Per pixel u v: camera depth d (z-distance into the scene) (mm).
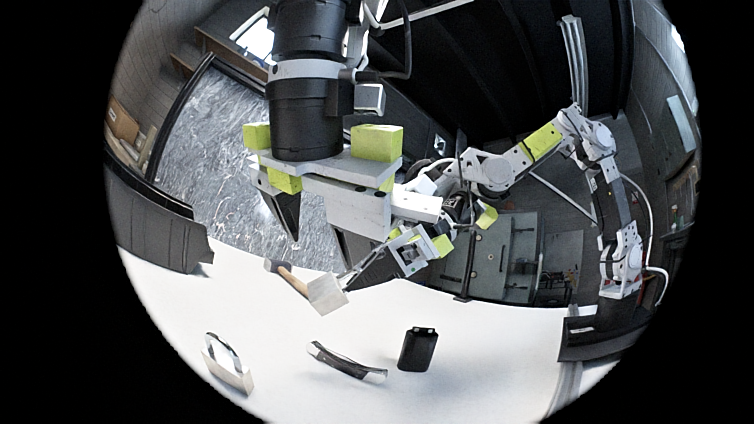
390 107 2118
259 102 579
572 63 1014
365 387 93
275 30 85
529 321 278
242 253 406
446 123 2795
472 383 99
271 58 94
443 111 2336
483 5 1141
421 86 2019
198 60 670
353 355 165
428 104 2491
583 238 1318
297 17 80
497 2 1072
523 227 1368
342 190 100
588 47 990
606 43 807
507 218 1407
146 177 158
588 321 111
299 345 144
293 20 80
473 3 1153
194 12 428
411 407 60
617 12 415
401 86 2277
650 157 670
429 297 565
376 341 226
